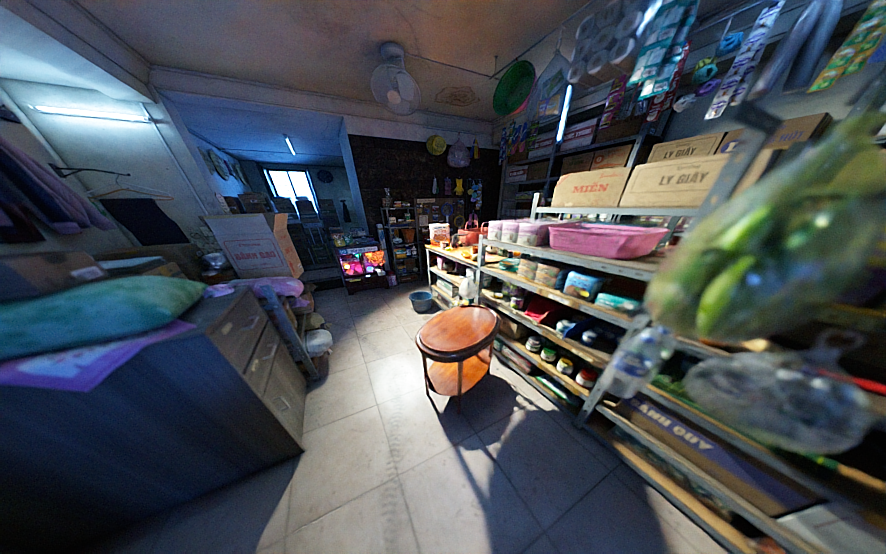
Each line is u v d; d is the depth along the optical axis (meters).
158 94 1.872
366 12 1.301
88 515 0.781
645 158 2.086
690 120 1.787
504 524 0.858
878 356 0.539
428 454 1.104
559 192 1.420
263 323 1.119
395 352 1.874
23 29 1.088
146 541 0.834
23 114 1.642
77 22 1.259
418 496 0.946
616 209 1.155
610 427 1.137
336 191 5.783
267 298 1.180
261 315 1.126
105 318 0.596
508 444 1.142
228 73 1.860
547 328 1.214
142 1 1.203
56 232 1.124
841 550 0.570
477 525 0.857
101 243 1.327
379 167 2.864
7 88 1.575
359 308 2.693
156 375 0.668
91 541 0.834
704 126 1.734
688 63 1.571
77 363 0.564
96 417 0.651
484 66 1.839
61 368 0.555
